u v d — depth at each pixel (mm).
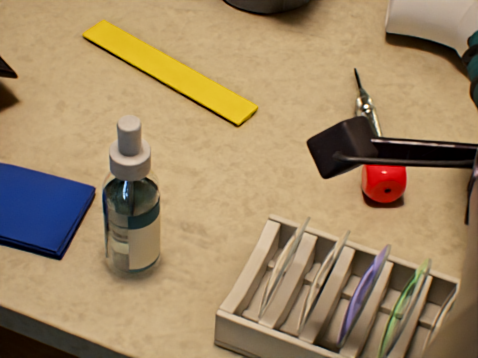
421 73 792
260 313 622
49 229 654
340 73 787
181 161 714
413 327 599
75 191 678
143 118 741
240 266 653
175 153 719
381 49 810
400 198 701
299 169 715
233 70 783
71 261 648
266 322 589
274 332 583
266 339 587
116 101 752
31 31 802
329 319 617
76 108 745
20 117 736
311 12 838
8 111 739
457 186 711
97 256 652
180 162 713
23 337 645
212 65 786
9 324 635
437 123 754
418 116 758
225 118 746
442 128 751
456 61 804
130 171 580
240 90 768
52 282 636
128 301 629
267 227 639
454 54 810
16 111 740
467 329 190
